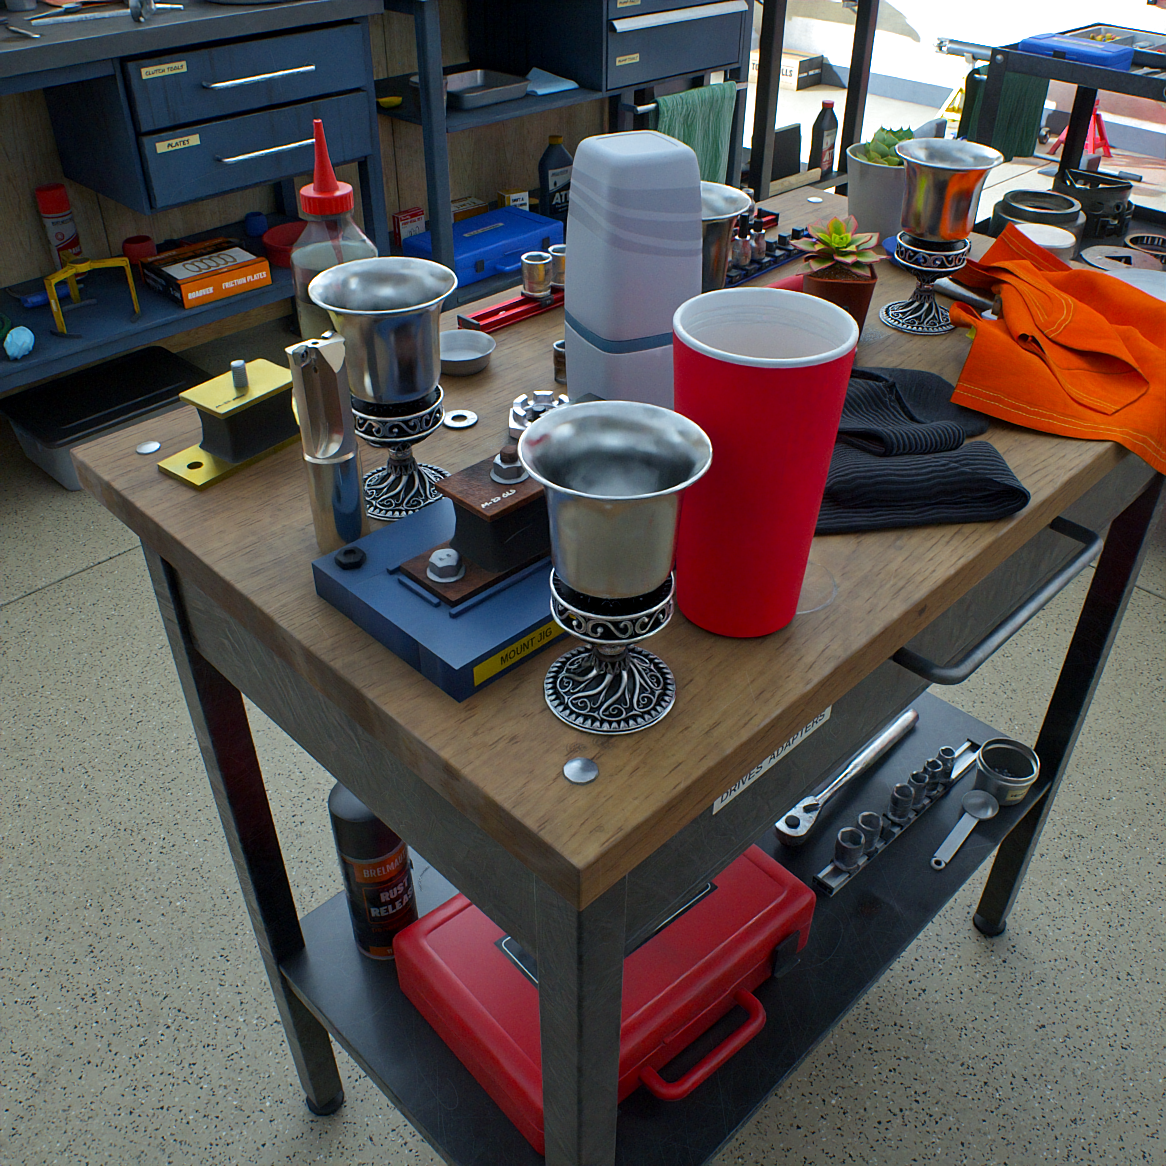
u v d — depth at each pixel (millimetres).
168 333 2264
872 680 697
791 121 4822
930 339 896
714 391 497
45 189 2300
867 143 1053
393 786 651
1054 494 712
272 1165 1197
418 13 2262
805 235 1071
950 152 875
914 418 766
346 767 694
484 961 980
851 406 764
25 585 2055
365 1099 1261
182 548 657
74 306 2283
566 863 470
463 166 3172
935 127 4456
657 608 496
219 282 2299
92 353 2164
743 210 724
